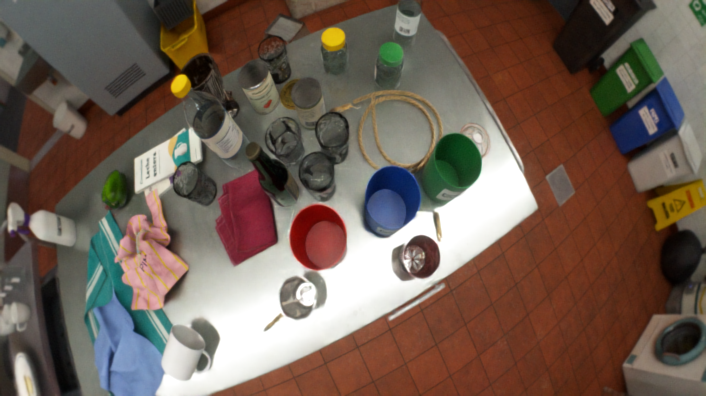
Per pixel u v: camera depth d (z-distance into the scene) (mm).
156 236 507
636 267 1457
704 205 1052
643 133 1419
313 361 1286
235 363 491
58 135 1562
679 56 1071
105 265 516
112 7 947
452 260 570
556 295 1407
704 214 1146
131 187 579
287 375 1257
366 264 562
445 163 624
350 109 655
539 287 1421
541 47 1938
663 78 1210
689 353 737
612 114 1818
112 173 523
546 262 1462
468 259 572
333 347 1312
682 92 1148
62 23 753
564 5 2000
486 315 1376
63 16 732
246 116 642
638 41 1277
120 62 1254
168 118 636
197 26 1490
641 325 1330
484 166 631
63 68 935
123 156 601
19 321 392
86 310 466
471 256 574
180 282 528
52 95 1232
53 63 853
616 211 1572
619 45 1613
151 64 1449
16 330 419
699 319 845
